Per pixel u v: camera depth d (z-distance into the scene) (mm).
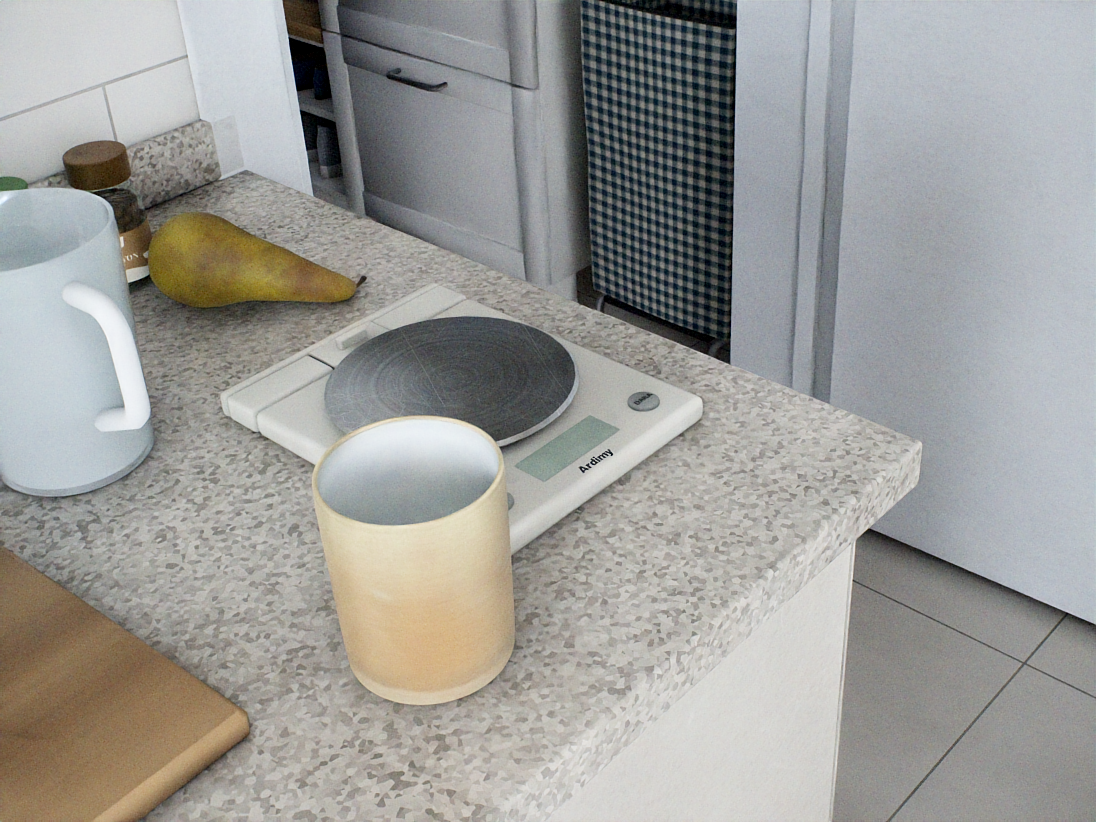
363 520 626
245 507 733
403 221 2834
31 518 734
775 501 716
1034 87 1604
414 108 2661
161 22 1013
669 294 2398
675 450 758
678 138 2228
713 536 694
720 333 2365
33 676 611
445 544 557
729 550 685
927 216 1776
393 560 556
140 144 1030
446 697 602
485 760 579
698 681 649
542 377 780
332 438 755
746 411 786
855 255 1877
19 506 743
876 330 1911
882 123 1757
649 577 671
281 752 588
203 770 582
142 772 561
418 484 631
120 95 1009
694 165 2232
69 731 582
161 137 1040
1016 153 1656
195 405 819
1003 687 1820
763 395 799
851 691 1827
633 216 2377
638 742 690
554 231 2574
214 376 845
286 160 1133
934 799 1672
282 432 767
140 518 729
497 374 785
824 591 798
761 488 726
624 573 674
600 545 693
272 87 1098
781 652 782
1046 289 1711
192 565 695
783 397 796
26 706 596
